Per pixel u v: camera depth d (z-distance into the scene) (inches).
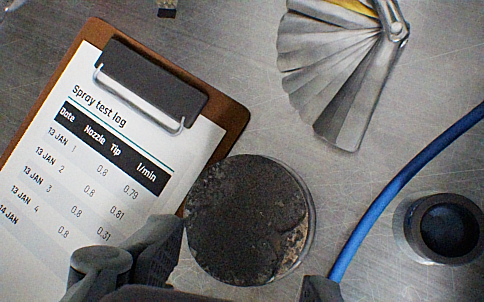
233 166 9.38
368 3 10.51
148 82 11.74
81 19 13.12
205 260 9.14
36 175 12.37
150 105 11.80
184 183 11.14
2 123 13.23
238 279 8.90
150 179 11.41
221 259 9.04
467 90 9.89
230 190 9.25
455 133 9.51
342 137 10.02
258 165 9.19
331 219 10.18
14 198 12.43
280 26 11.31
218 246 9.10
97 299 3.06
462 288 9.23
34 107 12.86
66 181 12.08
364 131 9.96
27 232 12.12
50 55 13.19
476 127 9.70
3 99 13.38
